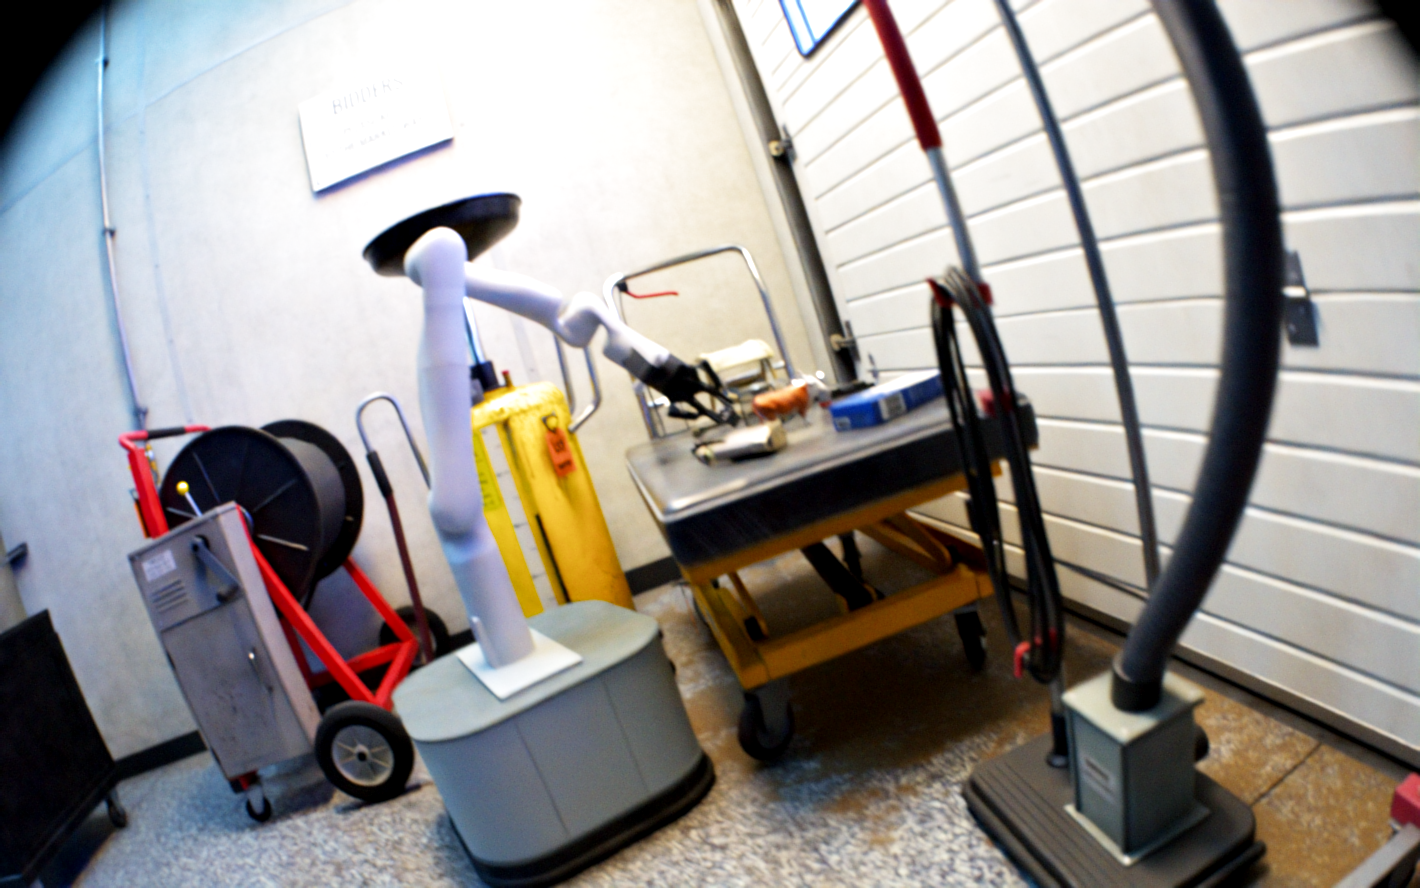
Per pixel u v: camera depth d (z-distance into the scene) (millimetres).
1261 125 347
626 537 2591
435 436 1199
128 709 2216
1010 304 1348
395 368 2303
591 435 2502
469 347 1698
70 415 1974
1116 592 1332
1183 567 586
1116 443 1196
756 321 2561
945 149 1322
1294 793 778
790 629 1937
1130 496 1205
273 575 1660
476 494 1237
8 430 1880
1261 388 441
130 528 2126
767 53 1846
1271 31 539
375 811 1569
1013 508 1618
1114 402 1163
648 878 1122
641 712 1228
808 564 2391
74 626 2102
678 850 1176
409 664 2191
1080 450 1306
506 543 1666
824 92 1662
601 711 1191
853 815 1134
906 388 1187
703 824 1230
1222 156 372
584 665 1222
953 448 1100
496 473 1624
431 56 2071
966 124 1221
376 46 2038
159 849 1577
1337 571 779
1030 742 1053
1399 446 621
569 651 1276
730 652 1316
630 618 1385
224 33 1838
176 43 1778
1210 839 718
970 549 1422
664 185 2399
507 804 1123
